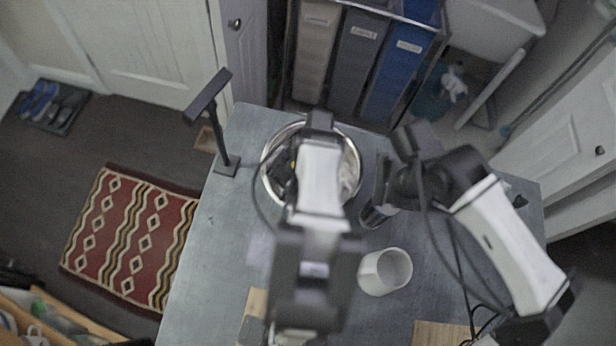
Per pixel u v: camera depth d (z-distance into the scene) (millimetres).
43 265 1229
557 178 871
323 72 1354
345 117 1757
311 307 295
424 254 739
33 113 1514
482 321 668
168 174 1514
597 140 703
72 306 1172
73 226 1338
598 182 859
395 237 754
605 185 820
